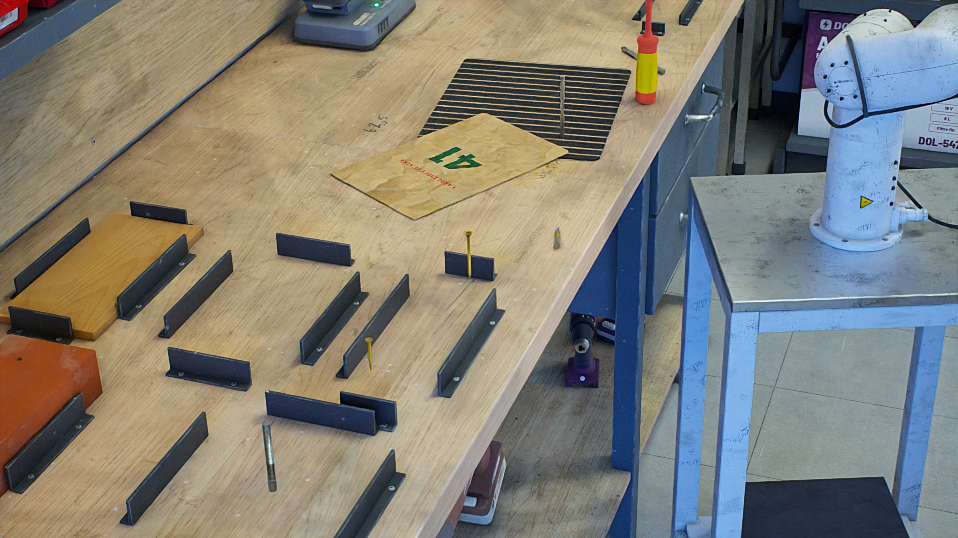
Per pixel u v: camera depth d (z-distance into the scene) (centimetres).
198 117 228.9
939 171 231.7
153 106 221.9
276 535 147.2
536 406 283.6
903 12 363.9
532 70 240.8
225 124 226.6
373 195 206.0
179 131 224.9
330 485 153.6
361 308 182.0
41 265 188.0
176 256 190.7
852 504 248.0
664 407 314.8
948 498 288.3
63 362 163.4
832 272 207.0
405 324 178.8
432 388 167.7
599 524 254.7
